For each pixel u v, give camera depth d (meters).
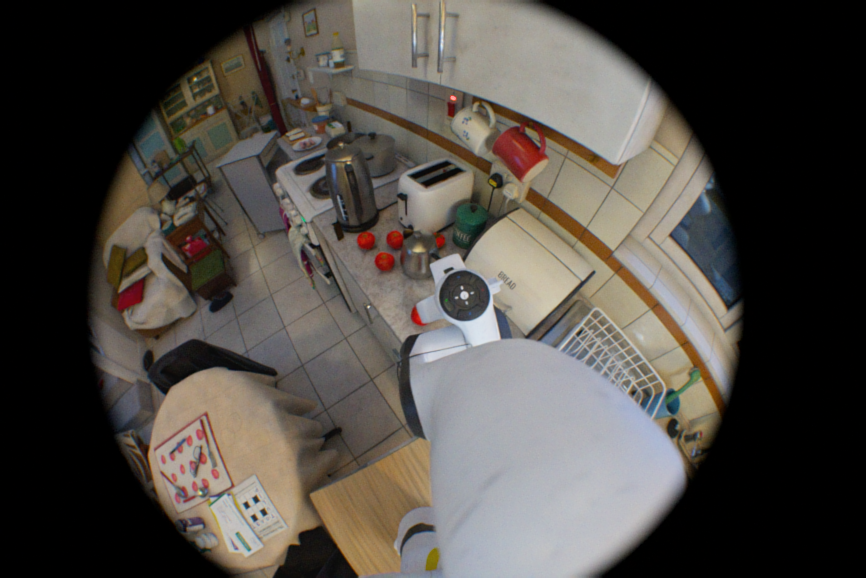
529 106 0.304
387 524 0.499
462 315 0.311
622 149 0.231
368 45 0.464
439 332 0.379
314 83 1.490
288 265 1.995
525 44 0.227
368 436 1.345
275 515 0.532
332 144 1.202
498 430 0.070
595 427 0.053
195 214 1.537
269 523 0.516
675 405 0.446
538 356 0.108
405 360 0.310
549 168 0.600
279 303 1.805
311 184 1.054
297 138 1.317
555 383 0.079
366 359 1.585
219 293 1.866
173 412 0.667
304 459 0.730
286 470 0.610
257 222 1.989
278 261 2.022
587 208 0.570
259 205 1.832
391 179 1.042
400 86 0.856
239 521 0.495
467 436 0.080
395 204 0.954
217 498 0.519
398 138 1.114
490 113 0.419
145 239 1.387
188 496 0.506
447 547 0.052
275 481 0.593
